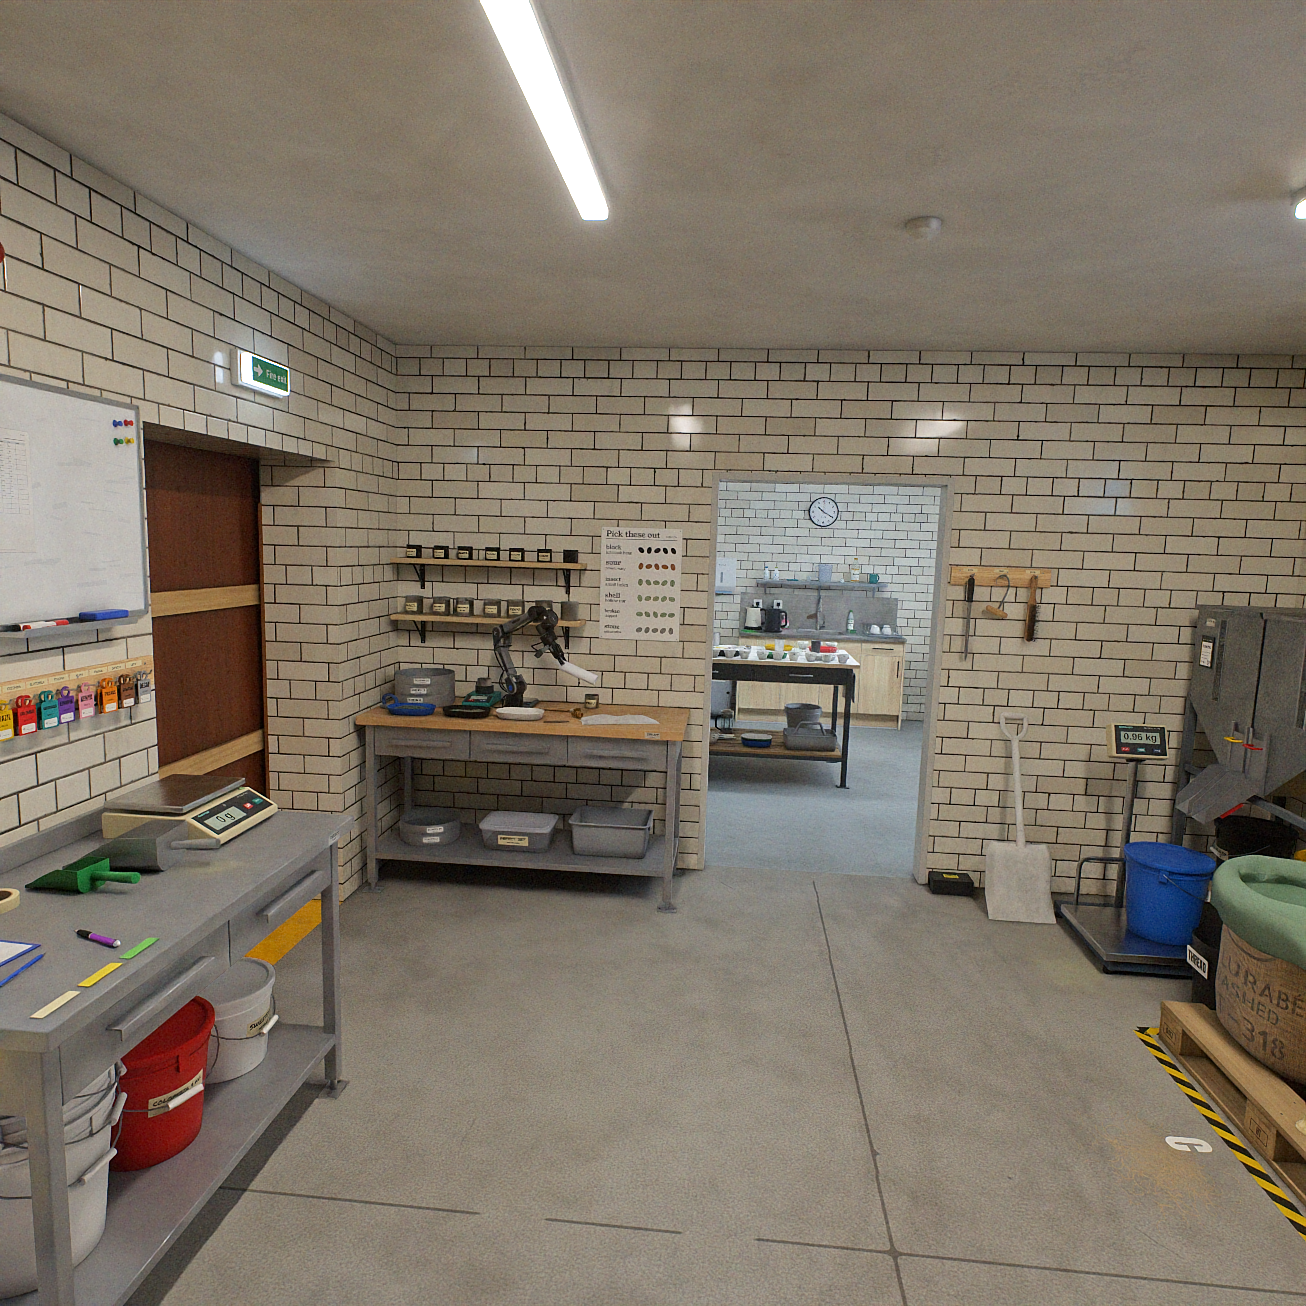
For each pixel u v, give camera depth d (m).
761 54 1.721
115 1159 2.068
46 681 2.249
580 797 4.677
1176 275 2.980
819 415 4.308
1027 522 4.282
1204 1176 2.463
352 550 4.058
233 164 2.315
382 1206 2.259
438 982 3.402
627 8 1.586
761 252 2.878
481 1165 2.417
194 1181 2.057
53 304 2.246
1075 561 4.284
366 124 2.066
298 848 2.361
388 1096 2.702
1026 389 4.203
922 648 8.879
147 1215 1.951
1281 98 1.824
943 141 2.061
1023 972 3.633
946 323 3.698
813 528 8.826
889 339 4.009
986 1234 2.228
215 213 2.678
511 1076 2.822
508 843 4.278
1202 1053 3.015
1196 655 4.128
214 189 2.490
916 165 2.194
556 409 4.423
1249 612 3.687
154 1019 1.816
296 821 2.581
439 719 4.084
